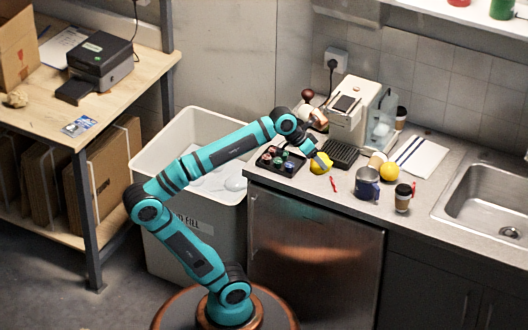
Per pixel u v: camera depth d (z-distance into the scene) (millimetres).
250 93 4491
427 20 3823
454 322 3874
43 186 4551
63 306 4542
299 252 4013
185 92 4689
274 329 3876
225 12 4287
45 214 4641
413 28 3874
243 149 3341
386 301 3992
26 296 4586
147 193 3318
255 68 4390
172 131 4540
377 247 3781
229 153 3332
